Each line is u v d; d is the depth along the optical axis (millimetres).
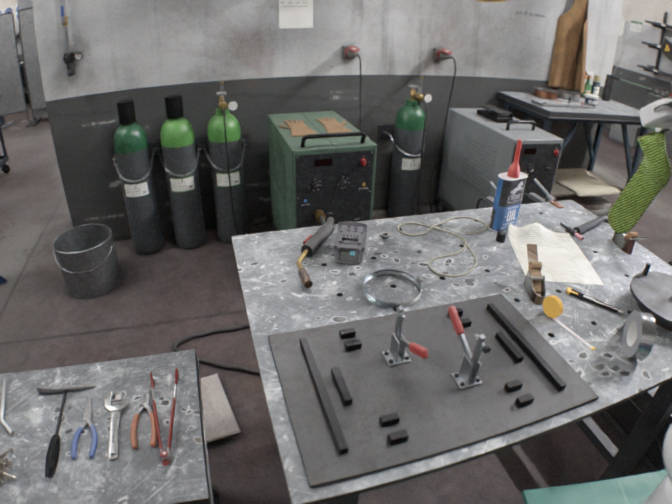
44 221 3169
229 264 2698
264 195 3078
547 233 1269
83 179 2644
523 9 2869
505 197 1236
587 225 1305
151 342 2081
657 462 1362
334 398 743
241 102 2710
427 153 3269
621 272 1115
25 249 2800
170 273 2598
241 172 2729
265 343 867
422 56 2874
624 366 810
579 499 706
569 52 3079
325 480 608
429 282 1060
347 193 2243
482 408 724
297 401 735
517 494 1434
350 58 2689
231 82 2628
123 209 2828
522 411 715
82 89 2372
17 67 5469
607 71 3328
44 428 906
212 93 2629
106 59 2333
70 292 2355
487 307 956
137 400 1008
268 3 2444
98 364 1101
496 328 905
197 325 2204
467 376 762
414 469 633
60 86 2319
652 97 5329
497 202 1255
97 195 2725
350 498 746
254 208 3106
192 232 2785
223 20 2424
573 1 2923
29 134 5492
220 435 1606
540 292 1012
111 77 2394
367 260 1139
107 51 2311
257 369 1937
